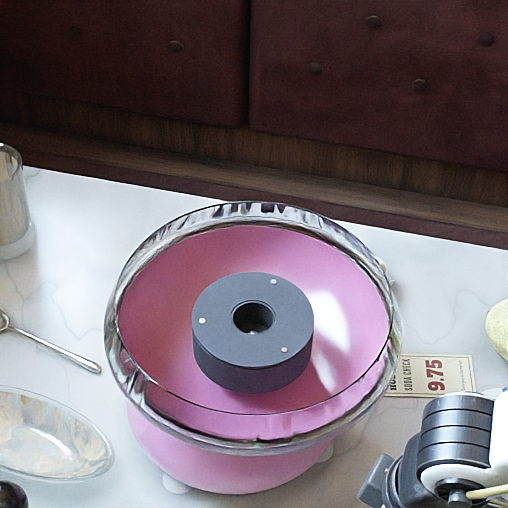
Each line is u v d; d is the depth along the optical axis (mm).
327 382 1146
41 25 1741
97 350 1293
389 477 865
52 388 1257
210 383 1148
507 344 1251
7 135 1985
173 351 1168
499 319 1260
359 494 893
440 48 1605
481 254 1402
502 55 1590
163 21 1681
